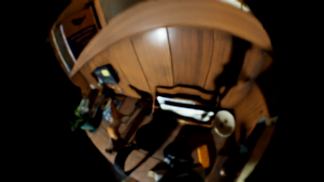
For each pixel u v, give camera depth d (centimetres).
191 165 7.9
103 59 31.1
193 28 12.7
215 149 19.5
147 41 19.5
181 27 13.6
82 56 6.8
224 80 19.6
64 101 148.9
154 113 35.7
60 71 119.2
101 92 59.3
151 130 32.4
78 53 13.0
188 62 20.9
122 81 41.5
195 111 25.1
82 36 11.5
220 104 29.1
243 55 9.9
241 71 13.5
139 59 25.9
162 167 9.0
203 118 25.9
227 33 9.0
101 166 64.0
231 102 25.0
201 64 19.6
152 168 20.7
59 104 122.9
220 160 13.4
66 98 165.4
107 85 54.5
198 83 25.5
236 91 19.7
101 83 52.4
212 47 14.3
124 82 41.6
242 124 16.2
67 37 6.2
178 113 29.7
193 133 28.4
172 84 30.7
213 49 14.5
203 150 20.7
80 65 9.3
